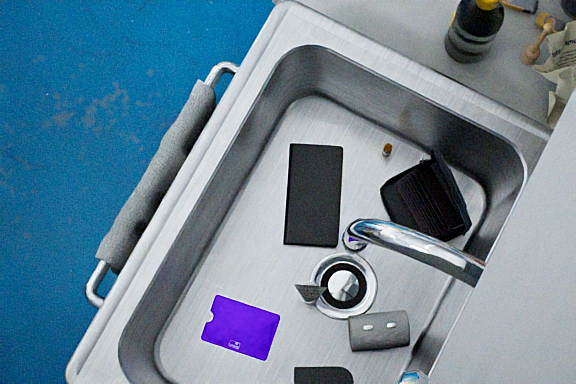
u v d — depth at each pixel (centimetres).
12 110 205.3
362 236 83.0
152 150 203.2
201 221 120.0
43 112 205.2
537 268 42.9
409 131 128.9
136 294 112.5
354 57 118.5
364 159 131.4
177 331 126.6
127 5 210.2
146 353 122.6
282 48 118.8
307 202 128.8
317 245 128.7
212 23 209.2
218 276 128.2
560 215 44.2
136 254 113.3
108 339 111.4
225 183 122.1
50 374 193.5
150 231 113.9
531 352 34.9
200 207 116.6
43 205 200.9
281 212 129.9
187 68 207.0
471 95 117.1
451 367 53.7
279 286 127.8
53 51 208.1
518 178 117.6
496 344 43.1
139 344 119.3
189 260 123.5
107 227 199.8
